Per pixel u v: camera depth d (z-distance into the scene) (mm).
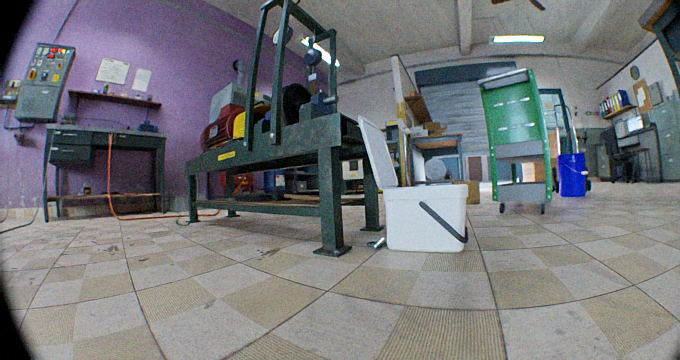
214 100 2444
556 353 107
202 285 341
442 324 237
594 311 126
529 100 810
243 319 253
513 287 284
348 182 4939
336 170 630
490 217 939
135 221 973
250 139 767
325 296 350
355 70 4768
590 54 2242
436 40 3803
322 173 621
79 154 671
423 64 4299
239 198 993
